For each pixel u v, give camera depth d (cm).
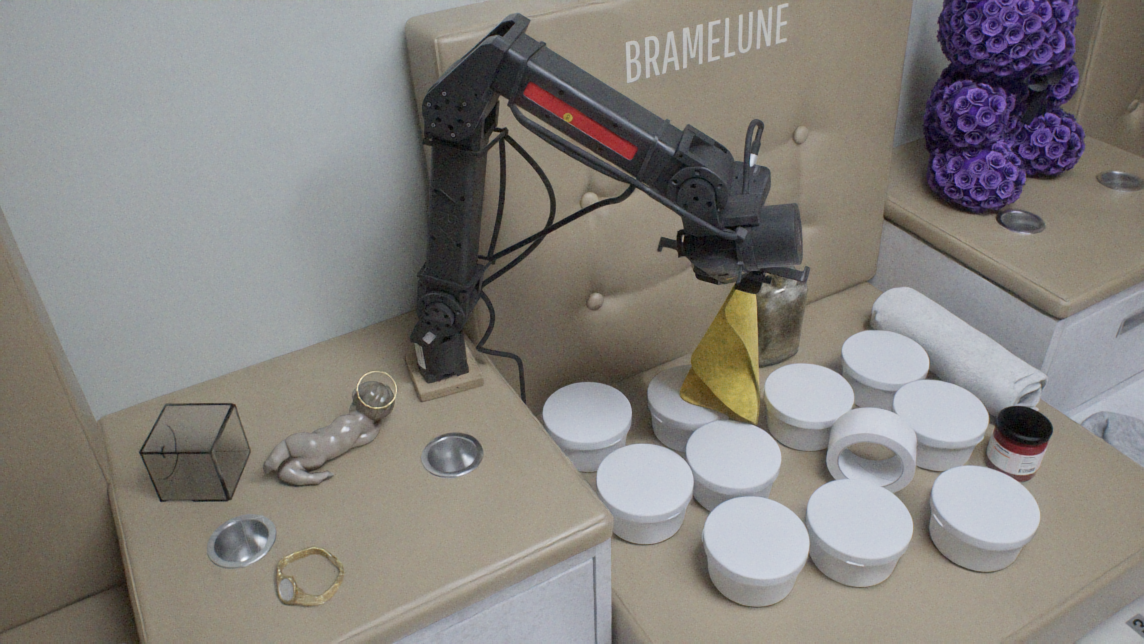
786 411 122.0
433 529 96.3
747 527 105.9
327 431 103.5
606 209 121.7
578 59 108.3
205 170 104.2
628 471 113.6
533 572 94.7
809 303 151.1
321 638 86.4
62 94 92.9
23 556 102.0
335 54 104.9
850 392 124.6
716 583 106.4
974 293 138.8
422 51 102.8
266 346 120.1
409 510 98.5
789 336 136.9
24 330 91.4
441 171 95.2
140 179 101.1
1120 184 152.6
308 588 90.8
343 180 113.4
